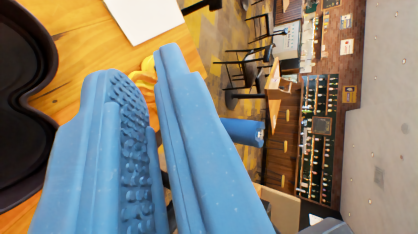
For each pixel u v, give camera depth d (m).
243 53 2.757
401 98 3.074
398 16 3.368
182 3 1.354
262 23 3.789
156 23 0.354
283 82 1.620
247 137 1.699
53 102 0.218
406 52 3.018
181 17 0.421
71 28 0.229
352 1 5.536
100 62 0.265
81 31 0.240
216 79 1.962
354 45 5.410
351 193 4.312
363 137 3.760
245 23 2.754
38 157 0.208
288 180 4.249
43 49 0.201
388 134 2.705
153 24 0.347
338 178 5.398
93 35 0.254
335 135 5.536
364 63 5.110
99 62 0.263
